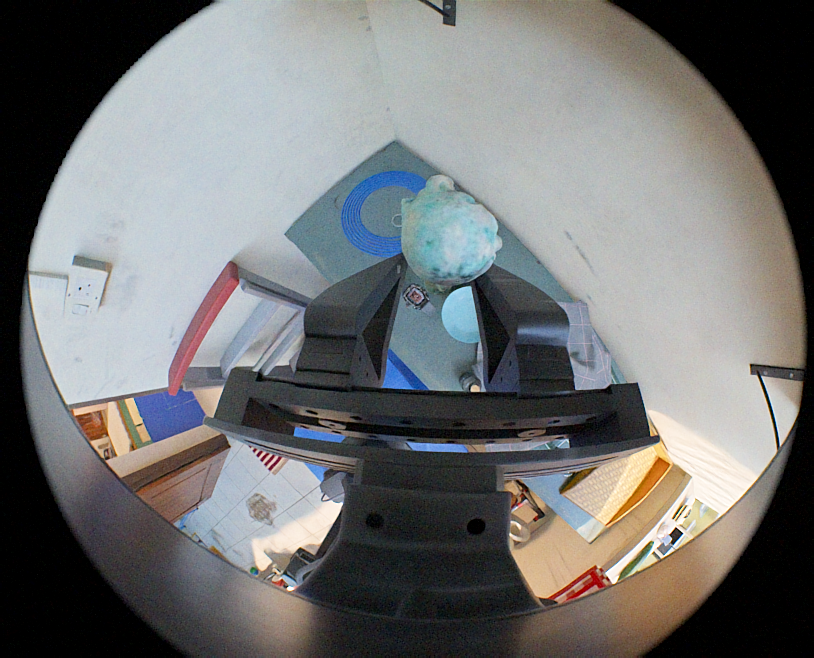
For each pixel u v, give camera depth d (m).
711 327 0.174
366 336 0.114
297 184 0.468
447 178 0.093
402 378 0.629
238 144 0.262
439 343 0.526
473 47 0.155
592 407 0.060
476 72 0.203
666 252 0.204
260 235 0.509
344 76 0.269
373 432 0.086
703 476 0.261
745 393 0.109
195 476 1.098
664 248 0.204
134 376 0.363
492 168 0.405
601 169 0.212
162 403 1.170
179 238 0.305
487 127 0.309
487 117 0.287
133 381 0.365
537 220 0.434
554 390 0.064
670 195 0.140
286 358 1.304
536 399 0.064
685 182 0.105
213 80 0.110
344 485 0.465
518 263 0.514
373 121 0.441
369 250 0.533
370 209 0.536
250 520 1.485
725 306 0.131
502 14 0.071
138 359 0.358
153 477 0.680
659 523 0.329
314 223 0.546
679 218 0.148
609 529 0.517
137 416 1.625
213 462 1.285
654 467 0.468
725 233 0.084
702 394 0.239
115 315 0.235
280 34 0.102
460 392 0.070
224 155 0.258
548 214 0.391
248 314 0.717
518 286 0.089
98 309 0.180
